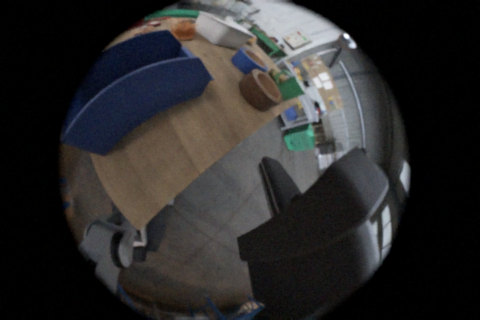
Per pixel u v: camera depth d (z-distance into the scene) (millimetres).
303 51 793
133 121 66
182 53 73
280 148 1742
